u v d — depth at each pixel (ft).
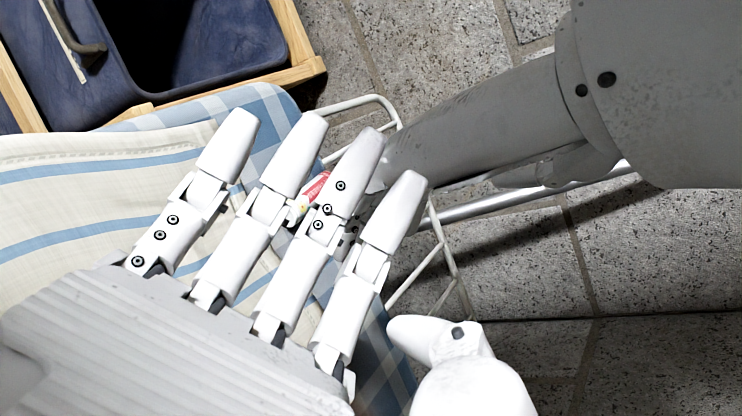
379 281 0.543
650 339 2.173
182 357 0.320
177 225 0.479
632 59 0.404
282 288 0.490
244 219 0.513
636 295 2.335
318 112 1.298
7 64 2.185
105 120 2.144
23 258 0.660
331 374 0.470
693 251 2.120
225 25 2.710
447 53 2.331
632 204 2.174
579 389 2.071
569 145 0.529
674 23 0.378
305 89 2.853
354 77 2.649
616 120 0.424
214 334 0.358
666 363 2.000
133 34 3.102
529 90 0.503
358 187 0.552
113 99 1.981
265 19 2.564
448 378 0.334
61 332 0.279
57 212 0.703
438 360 0.375
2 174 0.655
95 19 1.790
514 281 2.653
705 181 0.432
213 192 0.514
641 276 2.285
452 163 0.580
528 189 2.003
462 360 0.350
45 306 0.289
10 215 0.655
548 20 2.045
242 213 0.517
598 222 2.287
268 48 2.633
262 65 2.416
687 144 0.404
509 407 0.290
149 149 0.833
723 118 0.375
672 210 2.097
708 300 2.169
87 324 0.296
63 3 1.877
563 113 0.492
